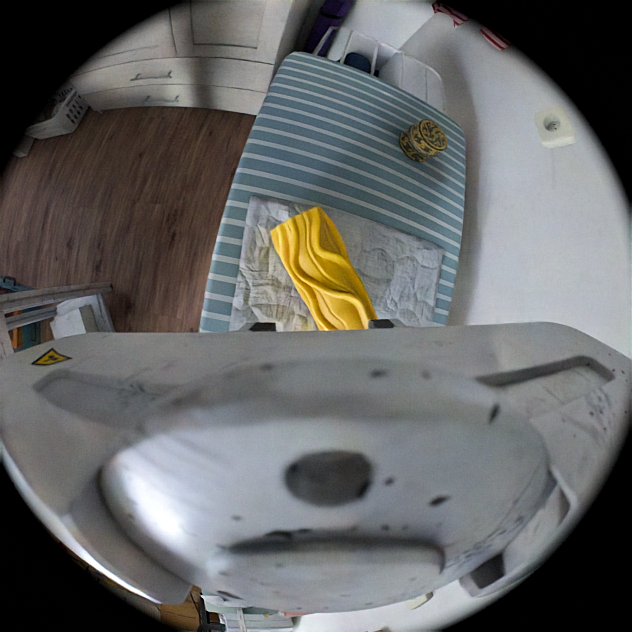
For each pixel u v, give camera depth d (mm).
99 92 540
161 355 58
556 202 231
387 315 345
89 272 917
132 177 903
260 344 65
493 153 352
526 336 58
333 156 295
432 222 344
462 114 424
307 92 270
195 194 1004
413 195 330
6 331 280
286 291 307
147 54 413
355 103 288
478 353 51
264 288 300
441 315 370
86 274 913
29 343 740
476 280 407
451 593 196
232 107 875
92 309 825
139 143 874
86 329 753
